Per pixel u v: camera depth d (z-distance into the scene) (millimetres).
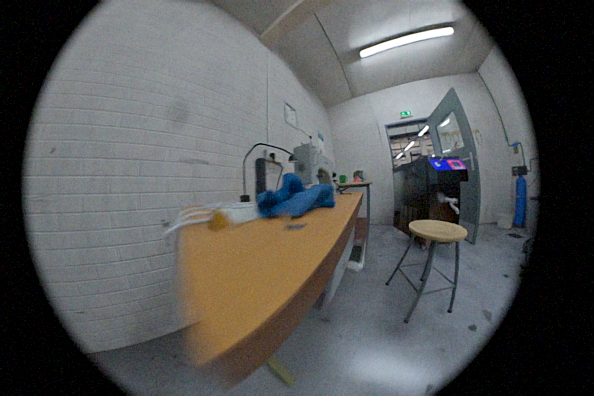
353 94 1856
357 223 1526
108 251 147
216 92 543
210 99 521
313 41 895
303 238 120
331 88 1799
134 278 199
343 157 2305
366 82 1454
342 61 1147
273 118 947
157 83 282
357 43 781
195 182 484
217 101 556
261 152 827
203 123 506
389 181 1663
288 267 71
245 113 720
